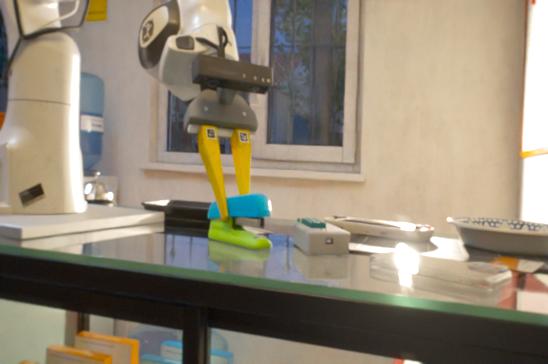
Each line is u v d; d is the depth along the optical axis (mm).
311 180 2375
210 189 2542
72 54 806
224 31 726
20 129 767
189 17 795
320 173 2310
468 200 2155
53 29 774
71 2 2814
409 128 2233
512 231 674
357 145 2381
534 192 1752
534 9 1797
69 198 796
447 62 2182
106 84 2740
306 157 2438
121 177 2710
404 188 2240
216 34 767
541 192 1643
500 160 2115
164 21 804
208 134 716
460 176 2165
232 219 687
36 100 772
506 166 2108
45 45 771
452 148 2175
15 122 770
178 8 811
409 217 2233
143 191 2667
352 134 2366
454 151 2173
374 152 2282
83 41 2788
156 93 2712
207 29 768
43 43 770
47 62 773
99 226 750
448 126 2181
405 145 2238
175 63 750
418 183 2221
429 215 2206
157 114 2729
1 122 1275
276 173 2378
